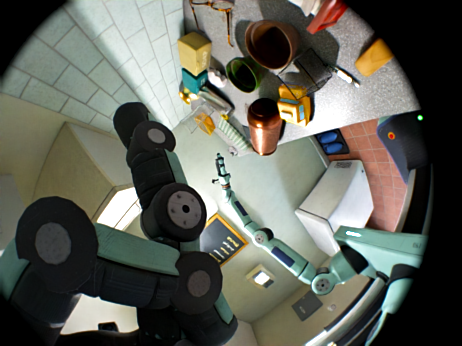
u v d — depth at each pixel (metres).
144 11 0.173
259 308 1.508
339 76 0.152
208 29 0.283
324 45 0.123
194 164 1.239
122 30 0.193
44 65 0.104
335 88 0.183
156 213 0.051
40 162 0.285
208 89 0.596
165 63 0.448
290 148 1.265
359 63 0.082
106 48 0.213
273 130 0.401
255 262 1.390
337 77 0.158
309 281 0.439
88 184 0.322
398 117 0.213
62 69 0.158
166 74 0.519
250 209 1.312
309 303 1.136
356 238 0.320
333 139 0.988
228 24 0.205
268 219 1.336
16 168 0.186
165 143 0.070
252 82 0.344
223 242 1.318
